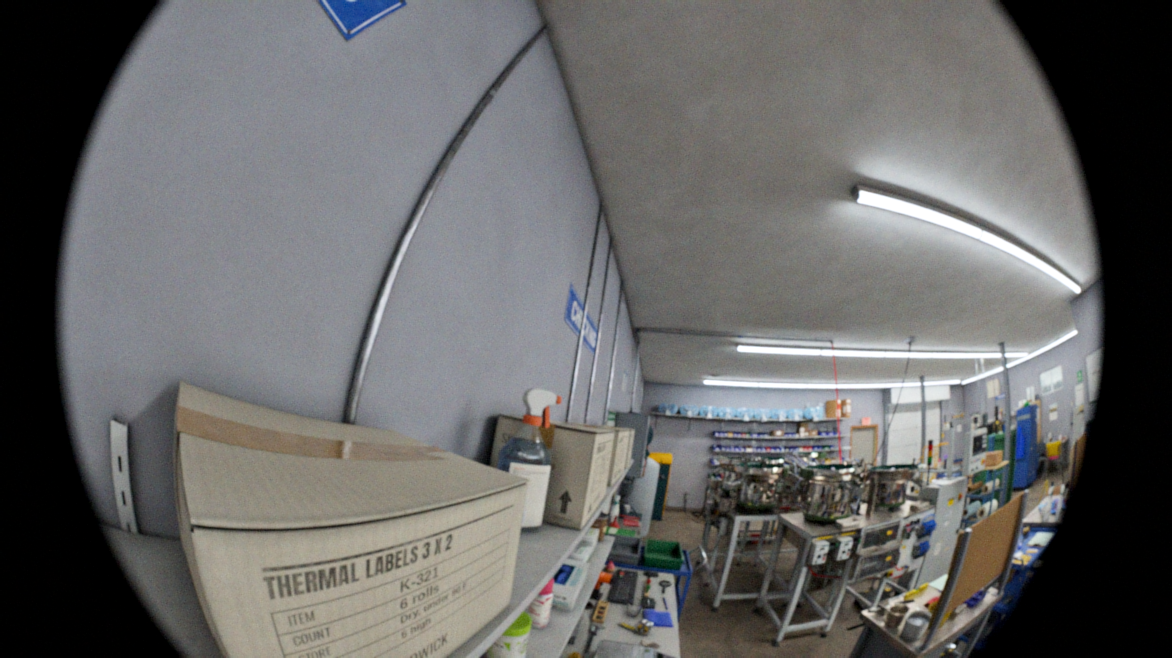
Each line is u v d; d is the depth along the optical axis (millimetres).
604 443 664
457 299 501
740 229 1495
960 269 947
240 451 75
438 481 184
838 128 727
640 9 579
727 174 1164
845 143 770
